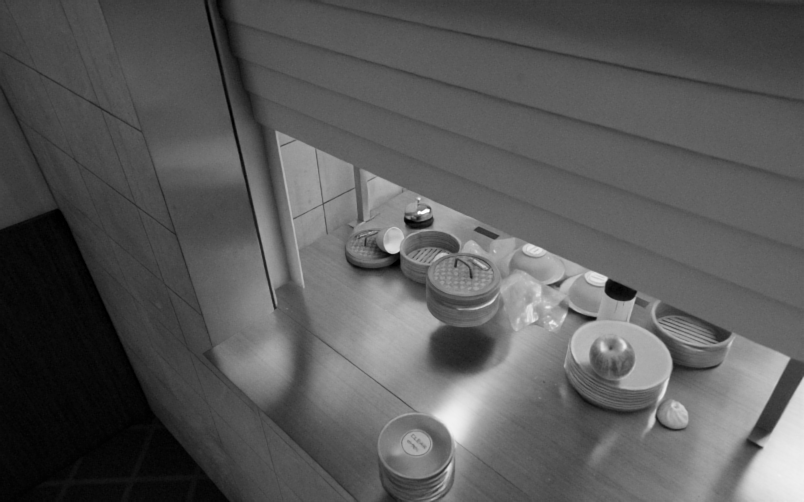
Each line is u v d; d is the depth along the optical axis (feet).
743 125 1.599
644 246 2.054
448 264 3.852
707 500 2.951
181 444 6.934
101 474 6.684
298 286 4.480
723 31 1.507
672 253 1.990
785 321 1.855
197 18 2.983
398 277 4.519
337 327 4.085
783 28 1.422
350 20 2.511
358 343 3.947
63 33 3.223
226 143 3.393
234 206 3.611
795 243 1.672
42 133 4.676
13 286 5.545
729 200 1.745
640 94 1.760
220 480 6.162
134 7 2.751
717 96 1.612
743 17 1.465
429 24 2.175
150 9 2.804
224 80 3.275
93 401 6.681
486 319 3.752
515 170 2.310
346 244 4.750
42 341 5.963
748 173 1.674
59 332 6.053
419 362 3.782
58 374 6.236
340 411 3.471
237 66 3.467
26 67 4.083
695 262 1.945
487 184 2.452
